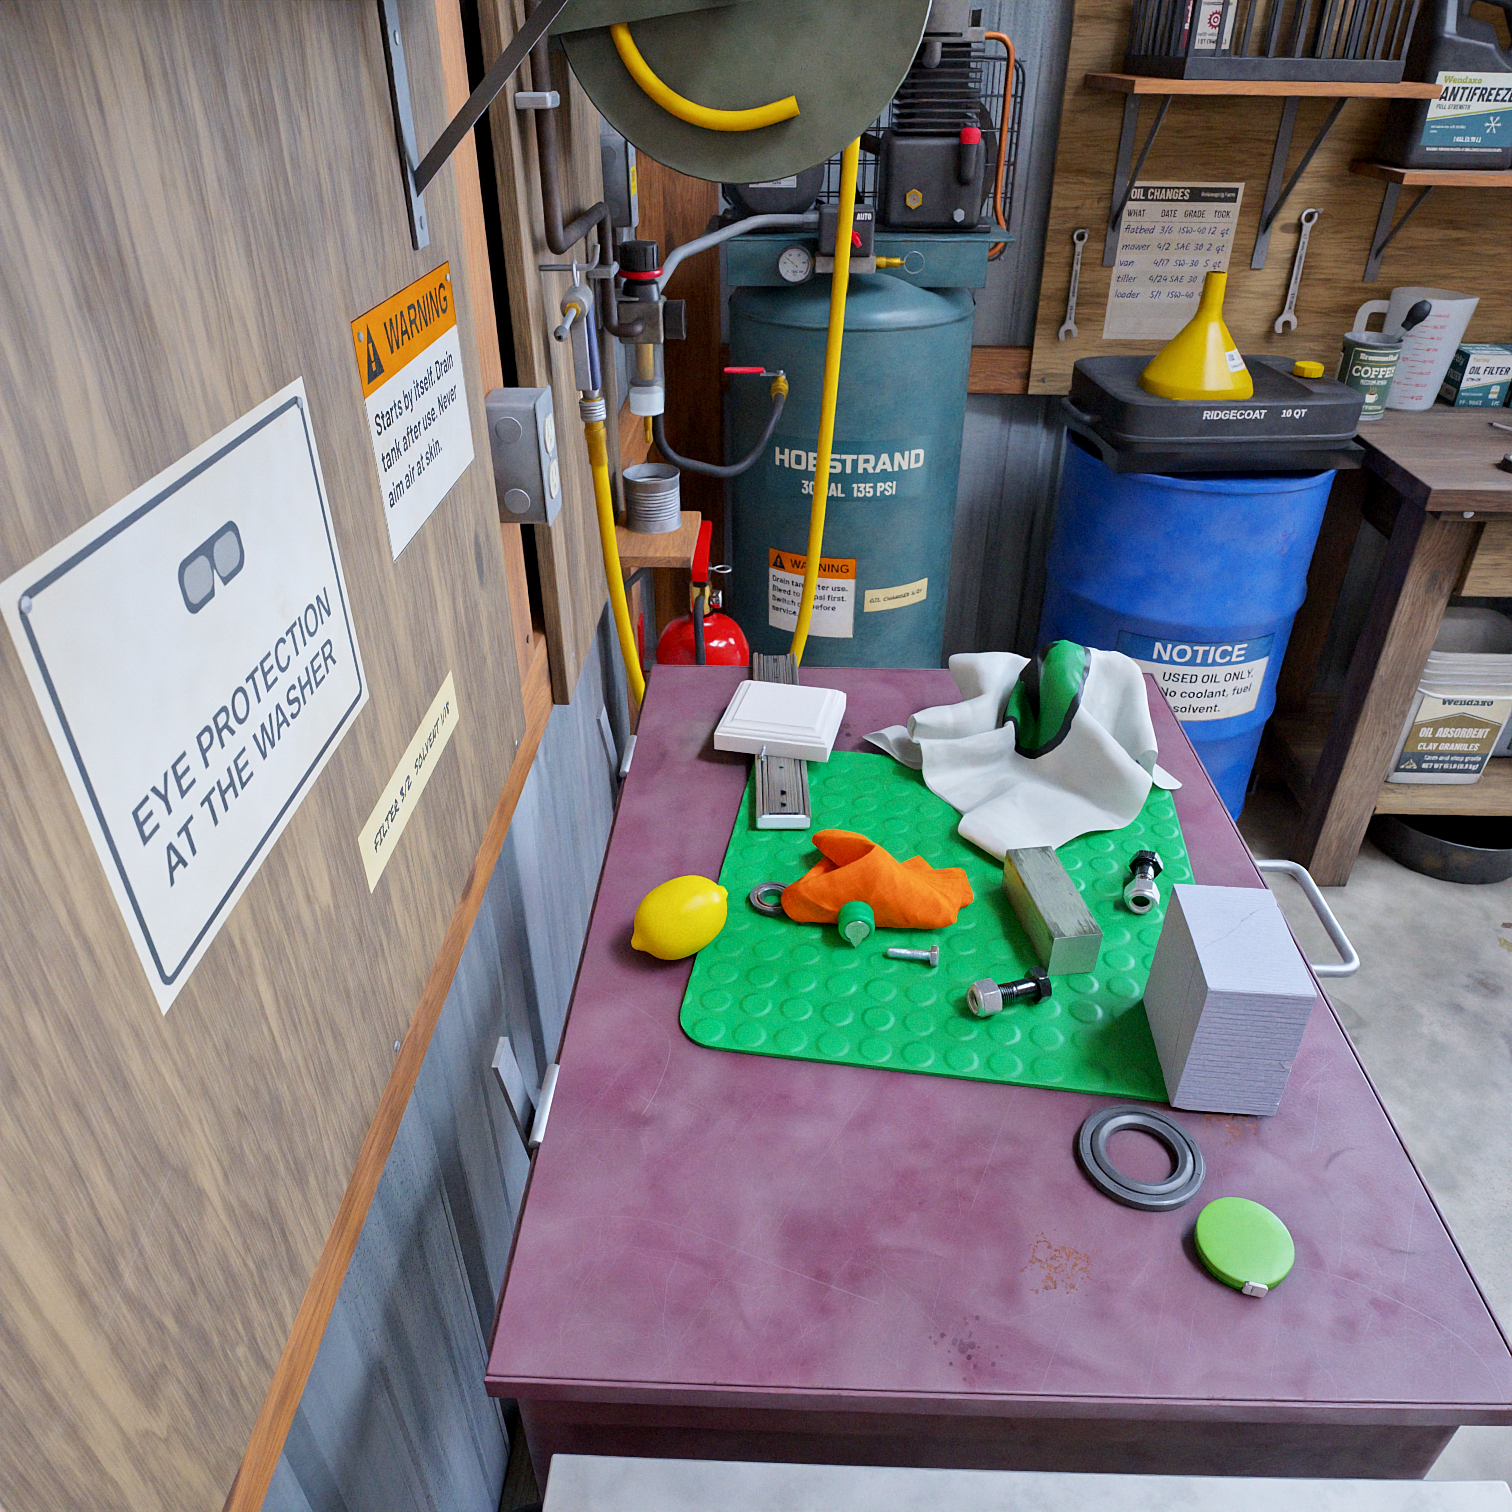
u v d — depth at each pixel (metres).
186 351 0.440
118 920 0.403
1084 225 2.076
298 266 0.538
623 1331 0.568
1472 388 2.098
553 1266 0.598
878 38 0.973
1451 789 2.201
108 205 0.387
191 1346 0.456
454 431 0.793
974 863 0.884
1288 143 1.984
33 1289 0.358
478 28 1.007
